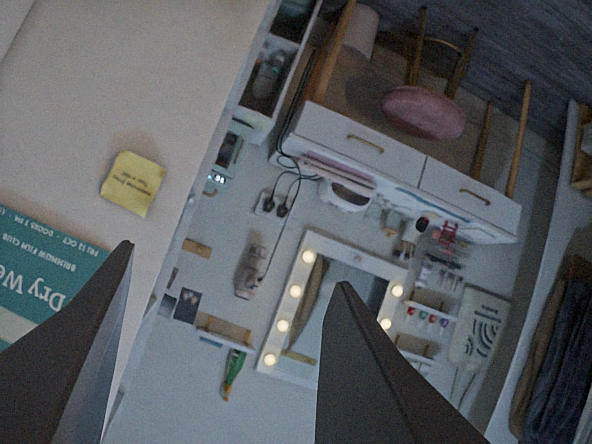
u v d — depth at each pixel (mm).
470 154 2226
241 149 1747
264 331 2008
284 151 1802
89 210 689
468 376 2133
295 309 1989
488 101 2232
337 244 2038
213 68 734
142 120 711
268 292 2024
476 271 2180
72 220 684
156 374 1925
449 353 2105
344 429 87
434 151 2194
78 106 698
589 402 1195
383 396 76
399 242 2129
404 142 2173
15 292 656
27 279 659
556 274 1731
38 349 62
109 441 1865
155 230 701
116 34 715
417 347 2104
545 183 2293
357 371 88
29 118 684
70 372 60
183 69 727
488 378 2150
